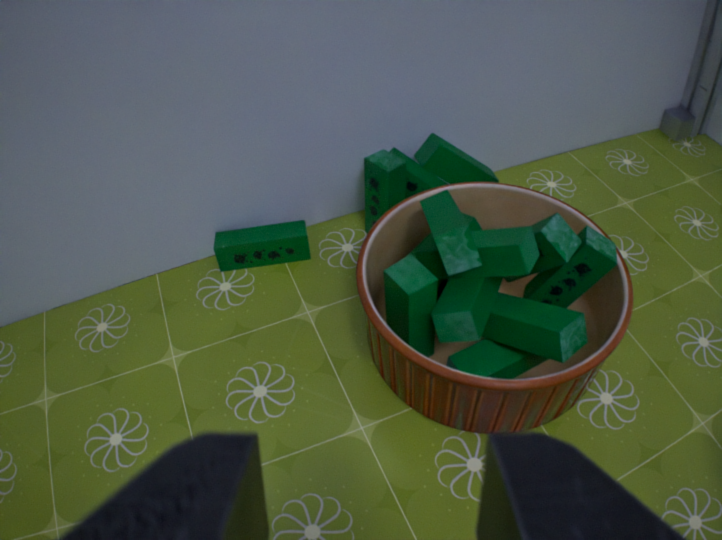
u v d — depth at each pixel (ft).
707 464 1.279
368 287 1.498
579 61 1.965
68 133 1.399
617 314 1.372
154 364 1.603
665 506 1.215
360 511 1.278
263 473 1.356
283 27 1.461
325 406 1.491
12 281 1.626
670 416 1.396
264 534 0.327
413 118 1.863
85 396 1.523
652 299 1.699
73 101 1.345
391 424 1.444
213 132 1.601
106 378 1.569
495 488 0.292
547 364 1.521
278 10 1.419
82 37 1.239
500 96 1.942
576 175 2.175
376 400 1.498
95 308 1.769
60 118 1.359
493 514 0.293
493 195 1.697
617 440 1.364
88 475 1.343
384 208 1.808
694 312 1.649
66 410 1.487
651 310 1.667
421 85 1.781
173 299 1.785
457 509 1.269
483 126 2.012
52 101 1.316
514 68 1.876
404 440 1.410
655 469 1.291
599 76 2.060
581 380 1.265
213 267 1.882
